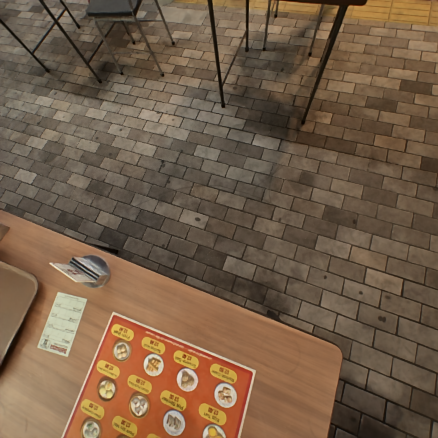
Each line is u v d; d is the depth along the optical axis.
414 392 1.040
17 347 0.573
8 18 2.417
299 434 0.448
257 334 0.511
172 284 0.570
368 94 1.551
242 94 1.694
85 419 0.504
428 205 1.278
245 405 0.473
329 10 1.839
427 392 1.035
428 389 1.037
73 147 1.755
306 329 1.173
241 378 0.489
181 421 0.479
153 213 1.493
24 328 0.586
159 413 0.489
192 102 1.734
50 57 2.122
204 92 1.746
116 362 0.531
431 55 1.580
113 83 1.910
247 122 1.611
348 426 1.033
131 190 1.566
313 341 0.493
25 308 0.598
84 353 0.548
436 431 0.990
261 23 1.897
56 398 0.525
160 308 0.556
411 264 1.201
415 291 1.161
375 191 1.342
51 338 0.568
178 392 0.496
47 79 2.032
